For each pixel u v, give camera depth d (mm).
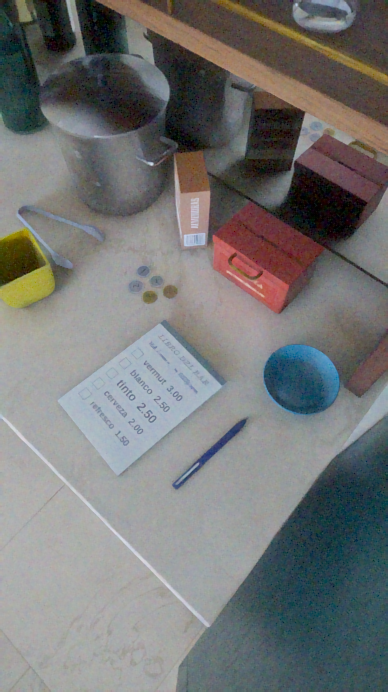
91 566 1380
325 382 659
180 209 689
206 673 788
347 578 467
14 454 1532
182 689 898
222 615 1137
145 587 1355
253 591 962
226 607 1177
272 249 670
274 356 663
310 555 705
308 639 442
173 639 1296
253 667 548
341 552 557
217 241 687
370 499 614
